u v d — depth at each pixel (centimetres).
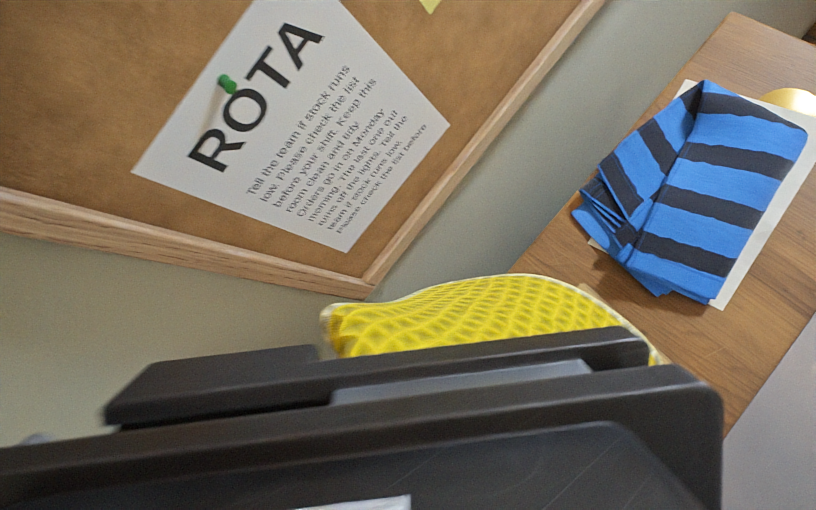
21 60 21.7
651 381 6.8
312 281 44.5
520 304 20.6
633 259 44.2
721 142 42.2
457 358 8.2
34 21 21.2
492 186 60.1
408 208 48.6
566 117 61.3
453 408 6.6
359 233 45.8
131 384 8.4
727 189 41.4
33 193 25.5
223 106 29.2
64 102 23.8
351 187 41.0
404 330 15.3
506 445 6.3
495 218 66.3
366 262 49.8
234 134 30.8
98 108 24.9
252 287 43.4
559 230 50.4
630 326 23.4
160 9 24.0
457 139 46.6
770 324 41.0
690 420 6.7
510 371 8.1
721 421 6.8
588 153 72.9
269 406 8.3
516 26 41.9
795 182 42.0
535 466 5.8
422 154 44.5
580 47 53.3
